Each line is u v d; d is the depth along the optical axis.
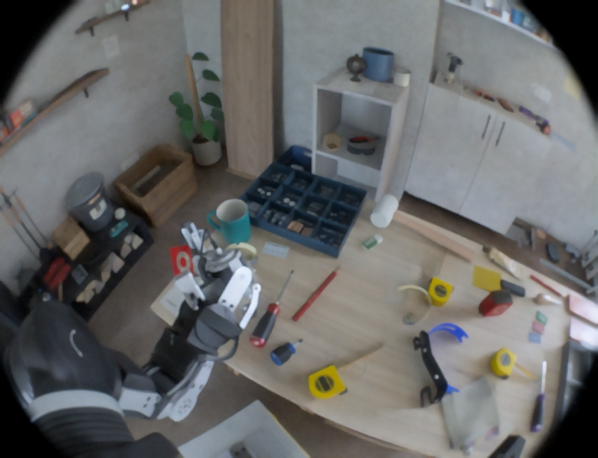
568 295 0.593
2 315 0.806
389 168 1.556
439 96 1.338
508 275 0.672
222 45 1.569
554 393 0.420
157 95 1.852
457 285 0.666
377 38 1.262
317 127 1.440
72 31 0.945
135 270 1.645
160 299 0.660
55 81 1.036
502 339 0.555
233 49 1.558
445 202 1.797
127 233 1.537
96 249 1.462
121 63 1.423
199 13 1.574
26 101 0.850
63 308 0.196
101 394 0.160
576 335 0.494
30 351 0.132
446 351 0.559
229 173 2.214
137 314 1.452
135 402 0.251
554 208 1.601
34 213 1.241
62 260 1.255
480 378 0.496
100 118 1.490
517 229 1.796
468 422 0.433
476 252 0.730
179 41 1.756
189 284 0.387
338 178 2.005
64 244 1.418
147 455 0.147
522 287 0.624
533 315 0.581
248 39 1.470
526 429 0.386
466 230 1.805
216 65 1.889
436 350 0.563
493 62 1.259
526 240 1.673
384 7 1.102
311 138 1.998
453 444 0.410
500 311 0.575
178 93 1.724
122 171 1.858
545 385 0.445
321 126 1.481
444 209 1.935
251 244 0.767
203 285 0.412
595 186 1.213
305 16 1.341
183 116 1.811
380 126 1.603
